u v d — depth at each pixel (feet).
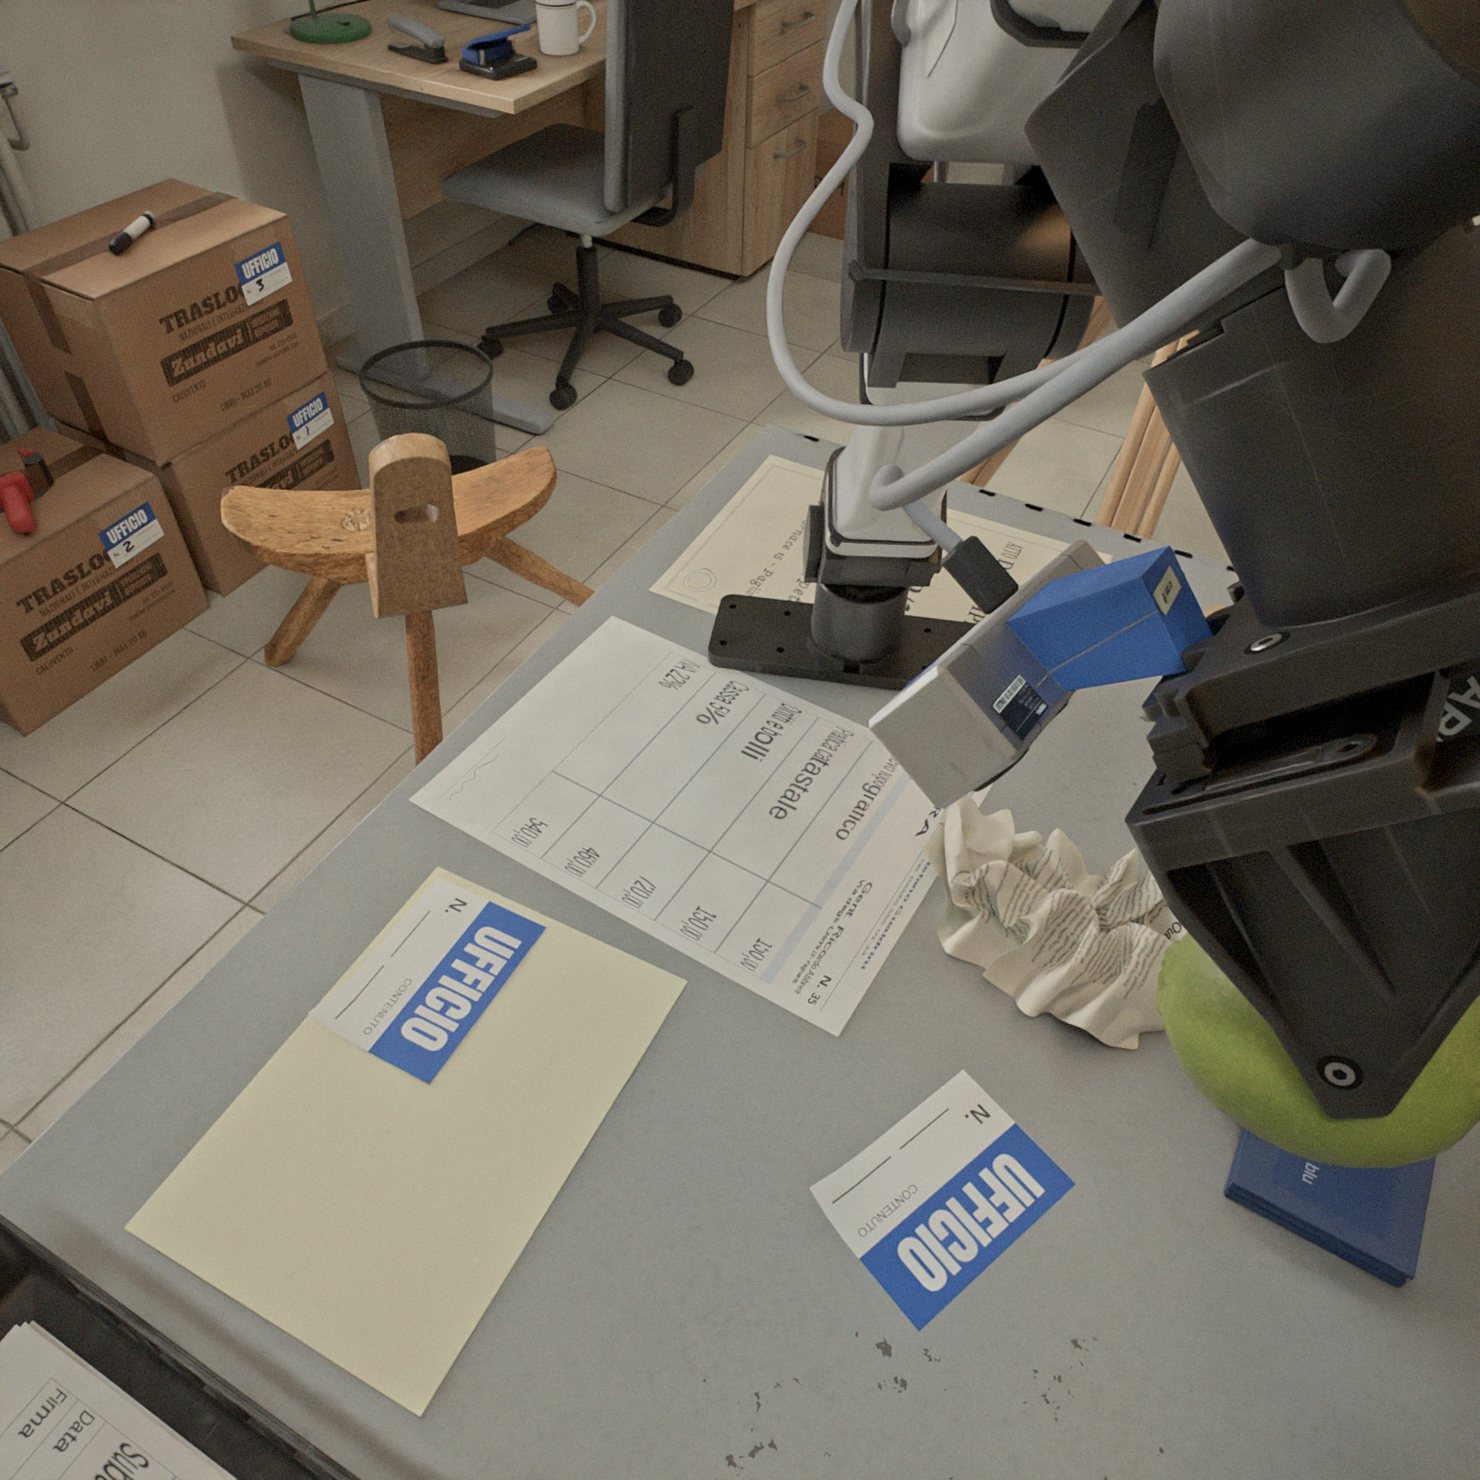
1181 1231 1.707
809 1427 1.513
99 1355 1.537
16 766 6.095
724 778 2.319
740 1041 1.907
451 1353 1.559
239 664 6.703
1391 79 0.388
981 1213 1.717
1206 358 0.628
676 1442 1.496
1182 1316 1.623
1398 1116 0.766
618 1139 1.782
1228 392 0.627
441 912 2.063
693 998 1.961
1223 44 0.457
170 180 6.767
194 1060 1.854
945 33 1.147
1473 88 0.369
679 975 1.993
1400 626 0.599
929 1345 1.587
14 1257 1.571
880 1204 1.722
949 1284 1.644
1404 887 0.660
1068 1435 1.515
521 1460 1.477
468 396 7.124
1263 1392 1.558
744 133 9.490
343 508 5.854
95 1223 1.670
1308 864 0.652
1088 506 8.105
